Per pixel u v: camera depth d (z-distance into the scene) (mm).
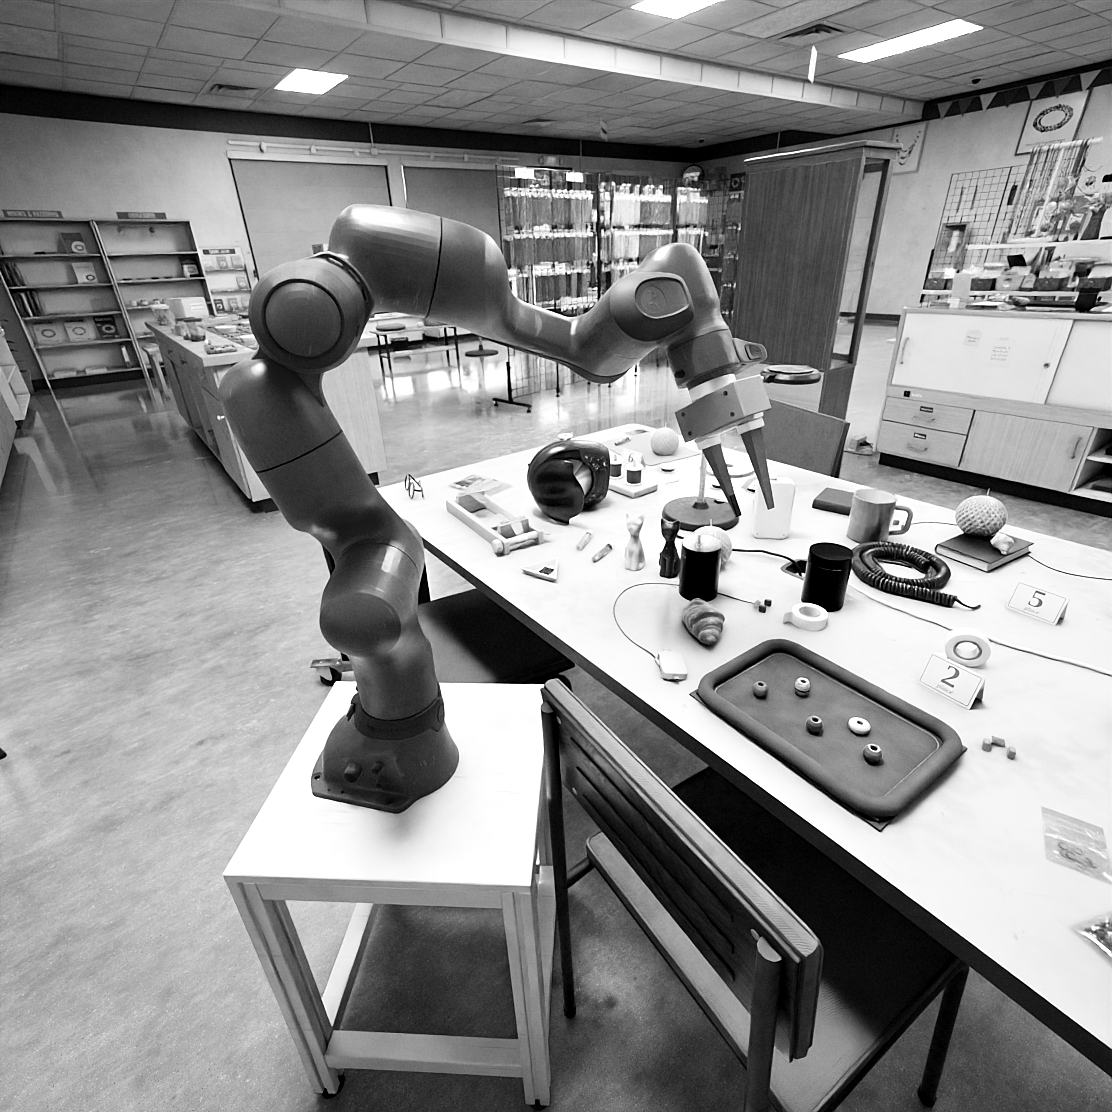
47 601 2632
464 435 4738
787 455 1986
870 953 784
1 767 1766
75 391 7109
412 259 624
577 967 1211
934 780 679
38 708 1993
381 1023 1138
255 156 7891
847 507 1355
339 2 4329
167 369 4971
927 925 570
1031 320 2950
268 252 8375
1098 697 811
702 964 778
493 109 8059
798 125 8943
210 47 4757
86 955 1278
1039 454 3077
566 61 5453
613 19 5089
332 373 3366
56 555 3051
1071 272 4839
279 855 800
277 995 903
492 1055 972
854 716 783
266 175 8068
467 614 1551
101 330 7505
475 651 1407
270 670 2126
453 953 1245
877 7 5173
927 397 3415
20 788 1691
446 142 9248
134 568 2885
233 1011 1169
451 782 900
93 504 3689
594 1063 1071
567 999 1102
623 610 1046
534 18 4994
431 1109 1025
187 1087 1070
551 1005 1153
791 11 5149
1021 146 8202
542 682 1371
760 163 3896
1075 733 755
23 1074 1104
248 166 7920
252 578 2748
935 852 616
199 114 7424
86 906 1373
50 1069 1107
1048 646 912
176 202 7568
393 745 841
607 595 1093
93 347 7555
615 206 5617
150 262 7605
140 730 1877
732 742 761
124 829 1552
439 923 1301
